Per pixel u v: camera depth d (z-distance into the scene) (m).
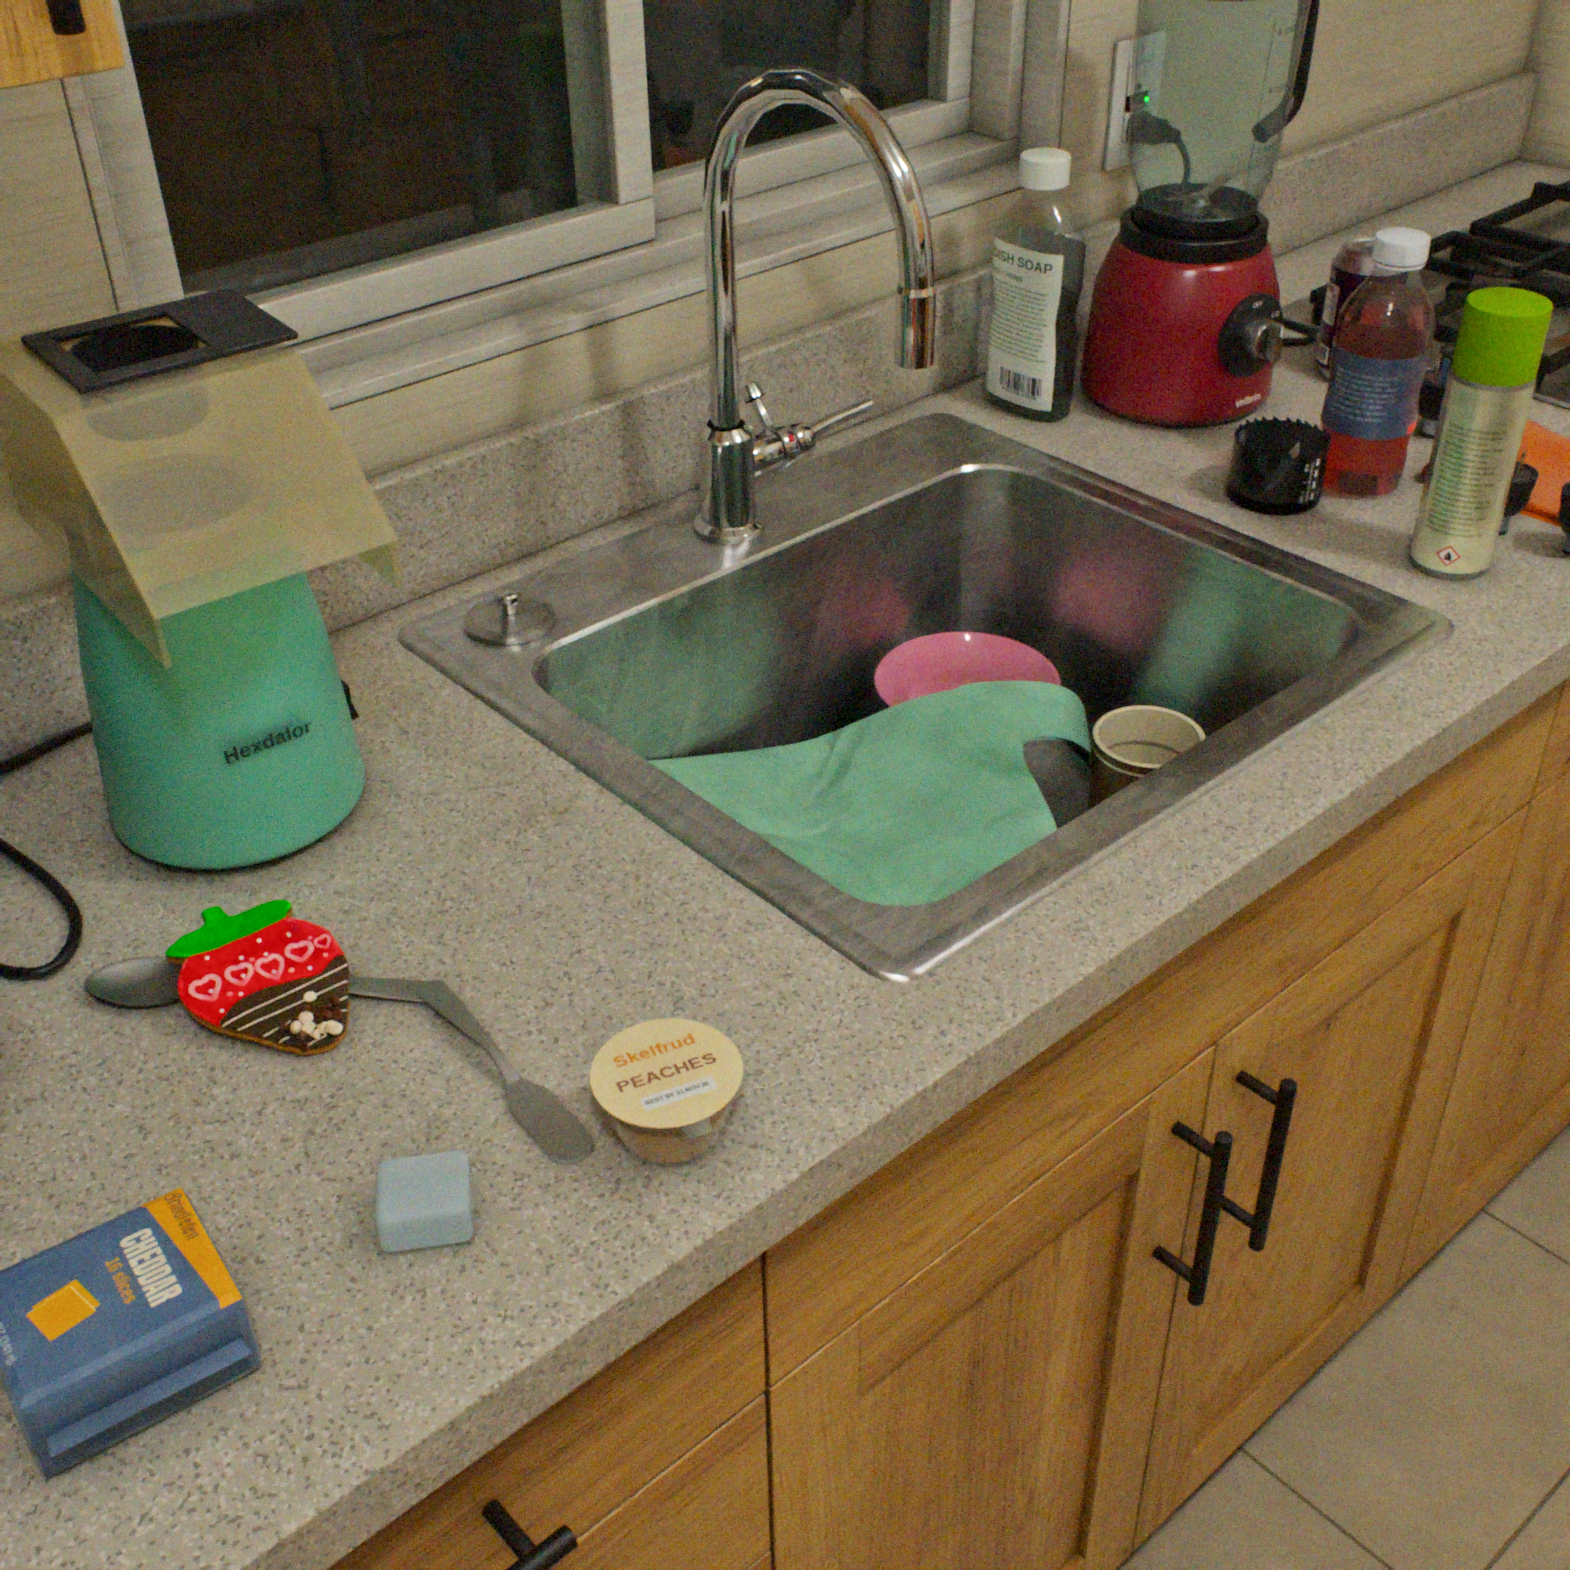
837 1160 0.890
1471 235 1.881
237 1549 0.716
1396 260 1.358
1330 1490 1.734
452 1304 0.811
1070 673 1.549
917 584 1.532
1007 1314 1.192
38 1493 0.738
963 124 1.671
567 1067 0.934
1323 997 1.316
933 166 1.604
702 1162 0.878
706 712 1.415
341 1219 0.852
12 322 1.076
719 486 1.384
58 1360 0.730
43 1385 0.721
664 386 1.420
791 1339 0.988
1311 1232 1.556
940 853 1.371
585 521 1.422
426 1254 0.834
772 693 1.459
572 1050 0.944
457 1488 0.831
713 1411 0.963
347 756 1.093
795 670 1.468
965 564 1.559
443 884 1.061
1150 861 1.070
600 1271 0.825
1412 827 1.291
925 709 1.432
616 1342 0.824
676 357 1.441
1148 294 1.521
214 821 1.041
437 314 1.319
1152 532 1.427
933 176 1.609
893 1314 1.061
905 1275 1.049
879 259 1.550
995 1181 1.077
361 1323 0.803
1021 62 1.624
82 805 1.132
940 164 1.609
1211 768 1.142
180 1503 0.733
